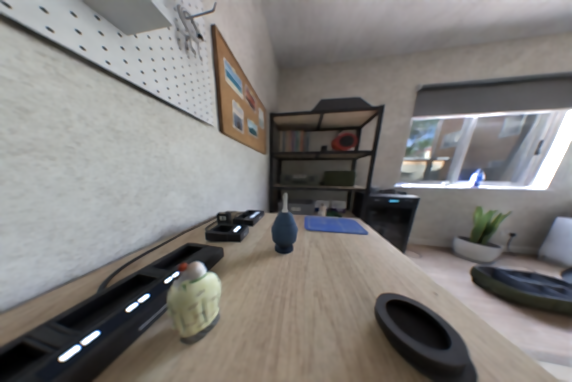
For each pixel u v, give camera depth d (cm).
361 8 91.9
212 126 49.6
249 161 84.3
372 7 91.3
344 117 119.6
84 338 11.2
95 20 20.1
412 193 149.9
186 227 41.0
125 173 26.3
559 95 112.3
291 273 21.8
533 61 111.8
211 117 45.5
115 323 12.3
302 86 145.3
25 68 16.5
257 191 102.2
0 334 13.2
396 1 88.0
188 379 10.4
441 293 18.3
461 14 94.7
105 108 23.2
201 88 40.6
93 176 22.3
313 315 15.3
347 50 122.9
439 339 12.5
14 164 16.2
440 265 122.9
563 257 120.2
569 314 77.9
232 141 63.6
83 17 19.1
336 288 19.0
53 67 18.3
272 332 13.6
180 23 33.0
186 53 35.1
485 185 145.3
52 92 18.3
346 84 138.0
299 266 23.5
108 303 15.8
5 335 13.1
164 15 20.6
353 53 125.9
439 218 150.8
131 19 21.2
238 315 15.2
